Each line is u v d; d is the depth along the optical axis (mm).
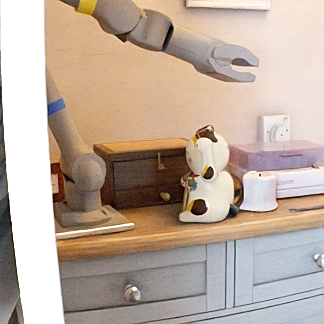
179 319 915
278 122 1407
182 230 904
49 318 298
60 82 1250
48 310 297
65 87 1255
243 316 956
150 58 1314
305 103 1470
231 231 906
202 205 933
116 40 1282
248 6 1364
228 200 955
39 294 295
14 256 522
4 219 545
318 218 963
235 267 938
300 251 989
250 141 1427
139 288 891
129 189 1052
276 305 980
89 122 1283
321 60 1474
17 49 277
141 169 1056
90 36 1260
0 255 465
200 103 1369
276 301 977
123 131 1312
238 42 1385
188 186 973
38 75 282
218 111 1388
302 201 1073
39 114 284
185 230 904
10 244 509
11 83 278
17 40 276
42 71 282
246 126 1418
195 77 1357
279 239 961
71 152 895
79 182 875
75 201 910
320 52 1470
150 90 1323
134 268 876
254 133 1428
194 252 908
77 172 878
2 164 492
